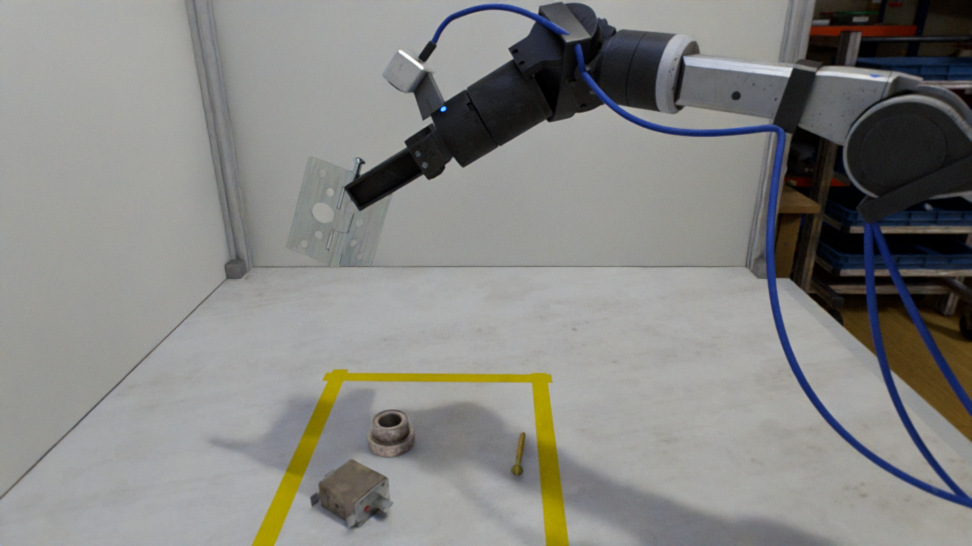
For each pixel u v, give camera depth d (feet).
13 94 2.099
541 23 1.587
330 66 3.458
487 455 2.221
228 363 2.829
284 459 2.211
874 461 1.228
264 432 2.356
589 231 3.790
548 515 1.951
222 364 2.821
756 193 3.679
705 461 2.180
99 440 2.320
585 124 3.548
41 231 2.228
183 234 3.238
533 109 1.708
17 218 2.117
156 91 2.982
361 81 3.485
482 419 2.419
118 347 2.682
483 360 2.833
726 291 3.511
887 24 11.138
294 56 3.442
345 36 3.397
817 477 2.100
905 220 8.179
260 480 2.111
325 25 3.378
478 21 3.354
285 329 3.133
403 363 2.815
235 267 3.716
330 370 2.765
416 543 1.853
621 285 3.603
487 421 2.407
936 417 2.421
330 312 3.308
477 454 2.226
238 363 2.828
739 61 1.462
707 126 3.538
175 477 2.129
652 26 3.345
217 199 3.632
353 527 1.913
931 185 1.208
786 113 1.361
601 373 2.721
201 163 3.436
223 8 3.357
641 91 1.569
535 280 3.682
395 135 3.595
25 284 2.153
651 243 3.811
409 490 2.060
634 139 3.575
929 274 8.418
